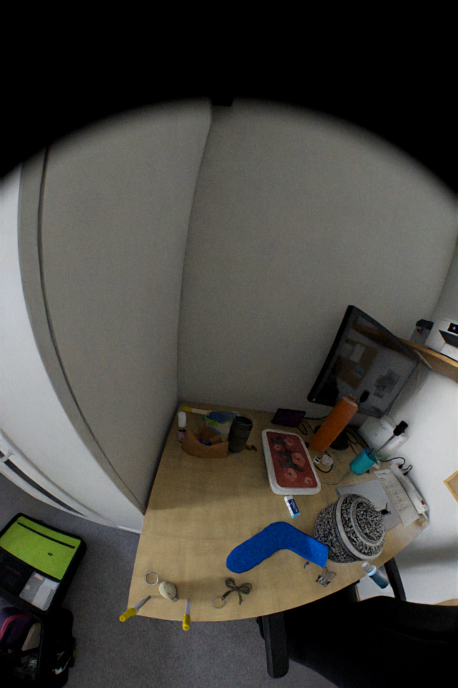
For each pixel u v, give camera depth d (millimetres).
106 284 113
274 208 209
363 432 718
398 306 344
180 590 194
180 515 323
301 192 150
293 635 180
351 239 228
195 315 471
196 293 419
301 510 369
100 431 171
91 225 51
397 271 246
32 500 622
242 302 442
